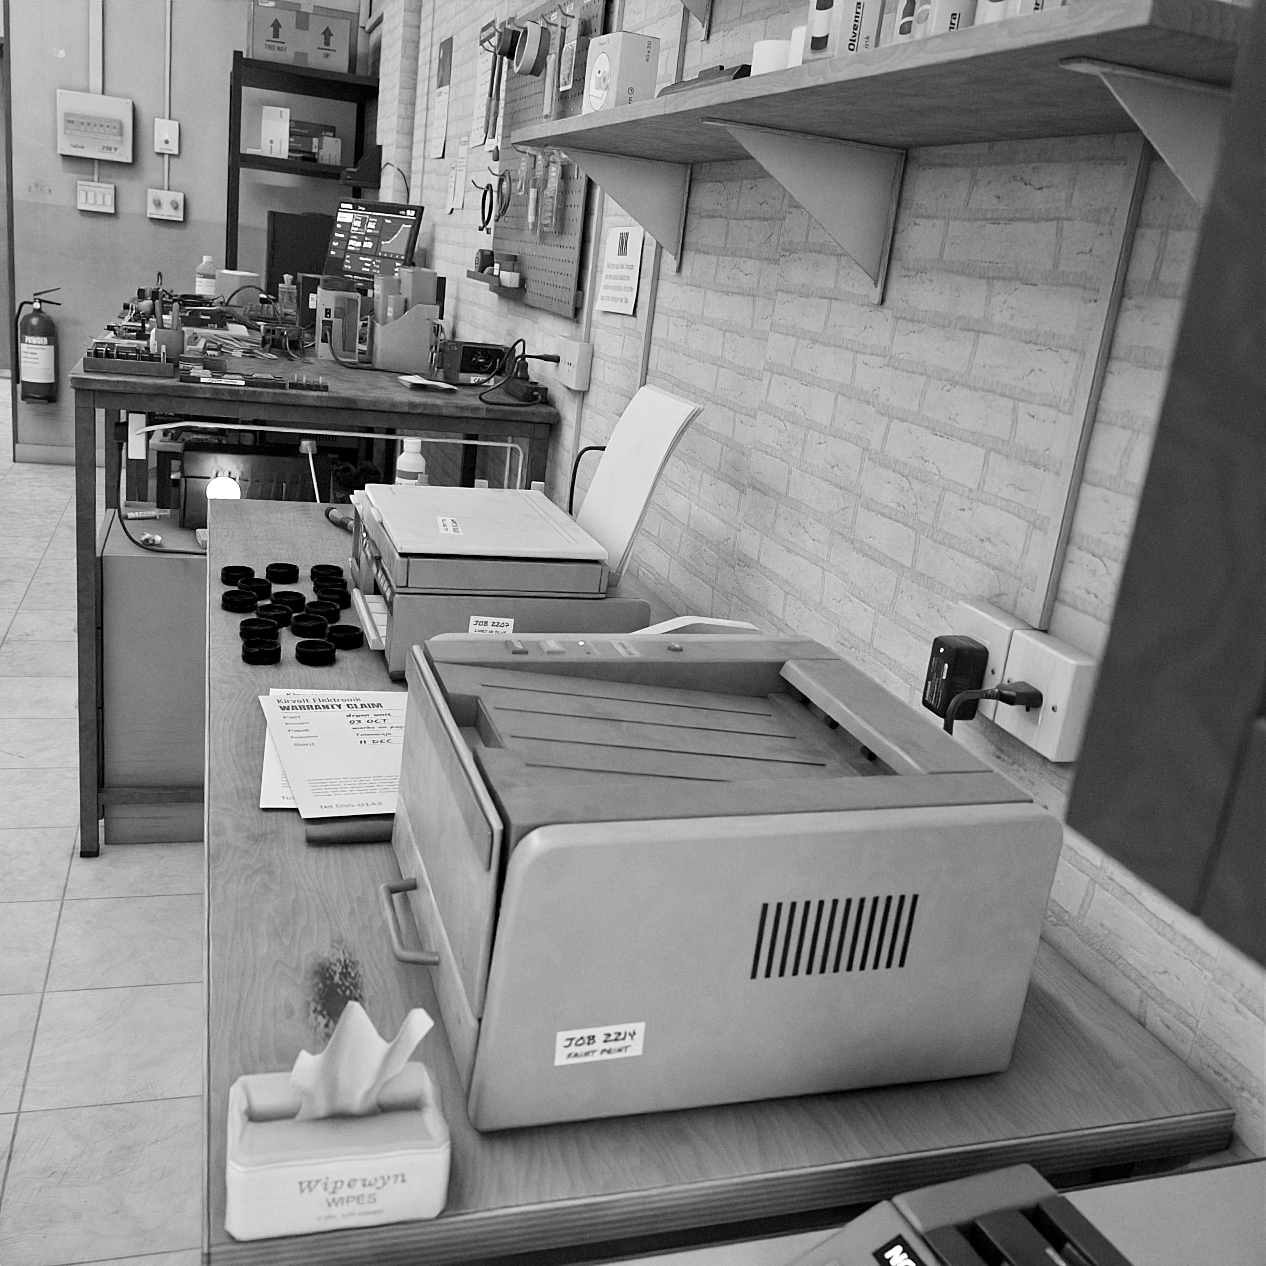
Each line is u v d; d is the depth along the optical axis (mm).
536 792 722
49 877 2374
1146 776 294
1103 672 309
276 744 1204
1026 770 1070
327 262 4206
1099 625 985
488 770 749
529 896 674
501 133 2953
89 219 5579
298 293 3413
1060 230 1038
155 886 2390
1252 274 267
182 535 2546
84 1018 1984
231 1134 633
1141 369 945
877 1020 779
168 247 5712
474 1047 722
